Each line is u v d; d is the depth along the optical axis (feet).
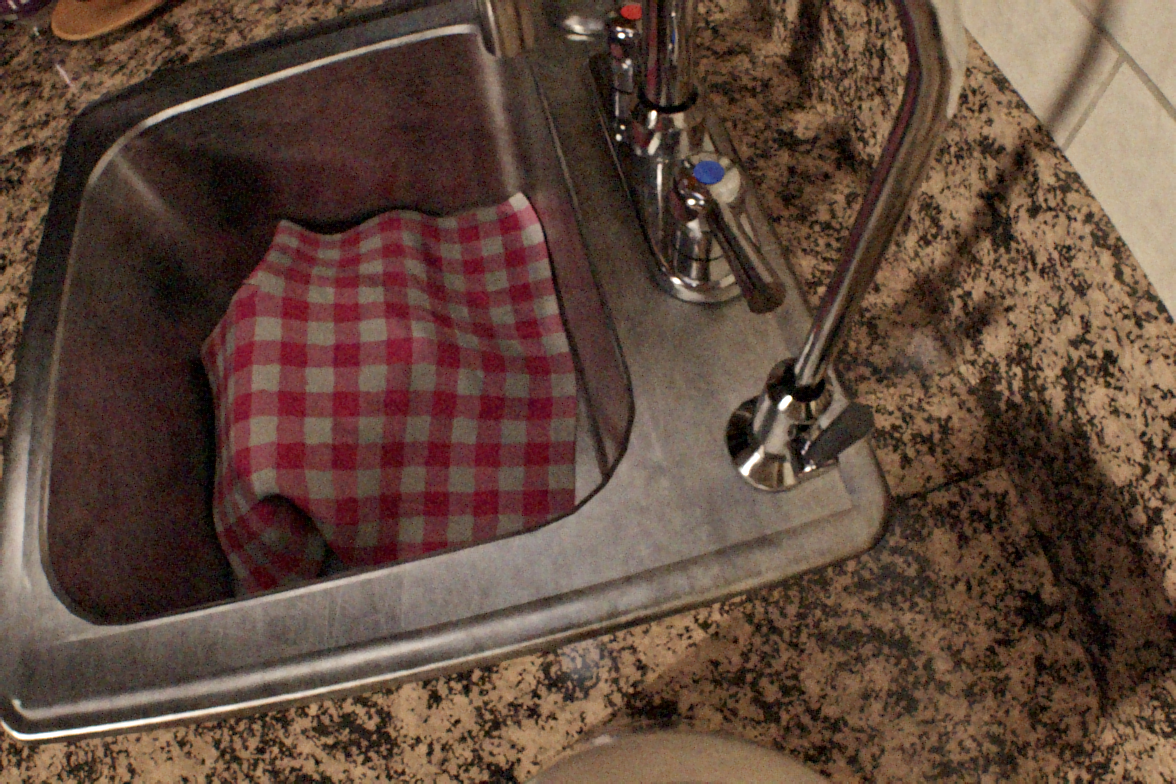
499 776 0.688
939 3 0.283
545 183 1.332
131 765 0.679
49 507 0.830
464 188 1.574
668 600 0.759
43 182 1.110
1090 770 0.658
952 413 0.862
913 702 0.710
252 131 1.264
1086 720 0.684
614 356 0.929
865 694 0.717
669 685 0.730
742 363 0.892
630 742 0.488
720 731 0.552
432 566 0.785
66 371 0.940
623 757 0.464
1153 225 0.543
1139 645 0.615
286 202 1.445
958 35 0.299
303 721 0.712
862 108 0.947
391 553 1.266
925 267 0.903
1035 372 0.721
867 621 0.753
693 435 0.850
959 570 0.773
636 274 0.955
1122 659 0.645
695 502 0.813
